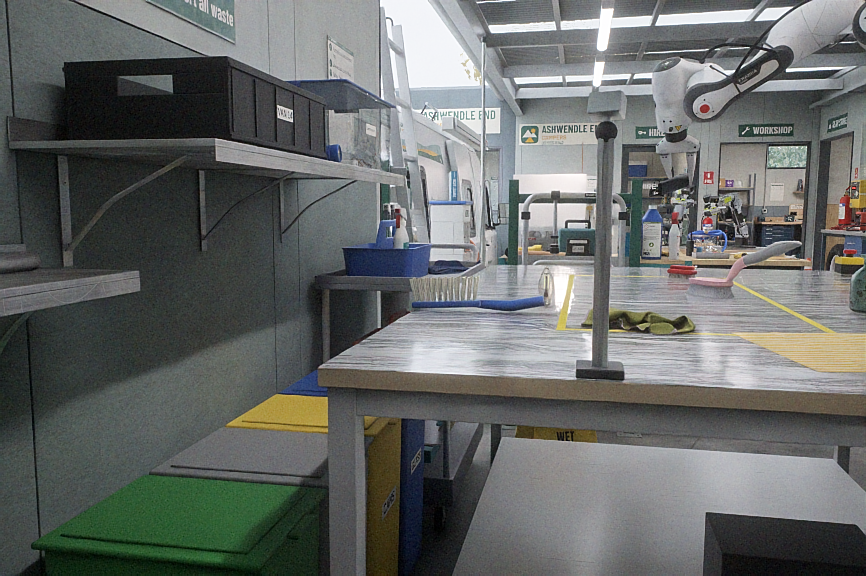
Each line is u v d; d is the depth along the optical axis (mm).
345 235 2844
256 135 1270
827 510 2160
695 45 8226
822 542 1491
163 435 1617
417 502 2265
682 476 2428
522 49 8364
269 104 1324
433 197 6028
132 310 1493
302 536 1282
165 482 1403
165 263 1608
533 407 924
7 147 1159
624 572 1785
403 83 3769
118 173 1437
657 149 1986
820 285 2044
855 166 9233
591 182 11347
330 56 2611
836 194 10705
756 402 859
